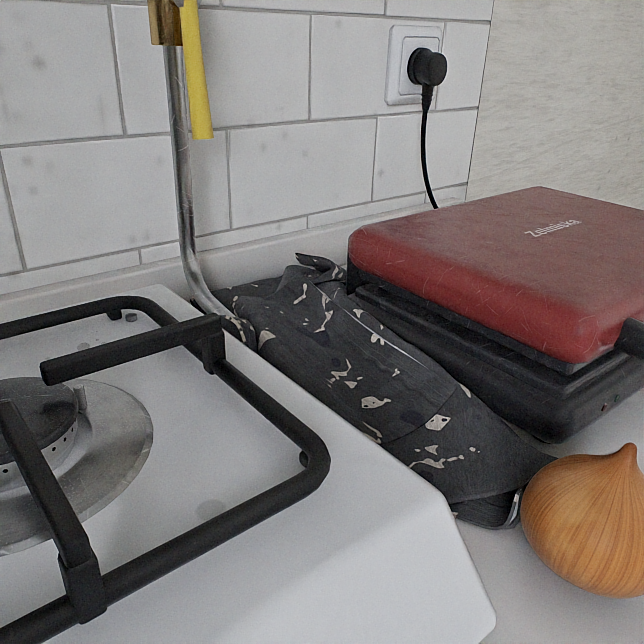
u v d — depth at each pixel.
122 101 0.489
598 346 0.346
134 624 0.192
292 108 0.596
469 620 0.238
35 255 0.489
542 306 0.358
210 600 0.201
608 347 0.360
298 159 0.624
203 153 0.552
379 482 0.256
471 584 0.244
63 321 0.366
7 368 0.330
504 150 0.854
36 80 0.442
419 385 0.418
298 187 0.639
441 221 0.495
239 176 0.586
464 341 0.426
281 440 0.280
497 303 0.379
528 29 0.785
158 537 0.225
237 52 0.535
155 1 0.425
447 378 0.418
